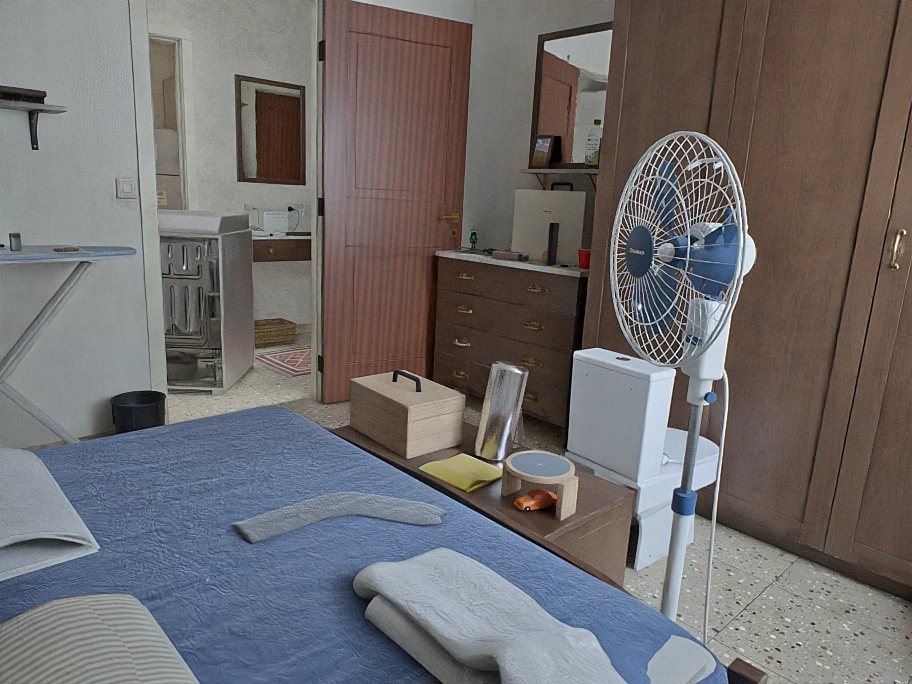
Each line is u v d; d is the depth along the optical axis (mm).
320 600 976
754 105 2040
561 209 3029
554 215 3063
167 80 6450
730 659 1651
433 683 822
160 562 1053
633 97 2352
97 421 2717
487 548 1141
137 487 1306
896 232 1799
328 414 3304
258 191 4665
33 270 2452
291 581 1020
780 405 2094
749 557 2143
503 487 1526
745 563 2105
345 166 3209
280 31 4544
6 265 2391
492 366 1734
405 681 823
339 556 1096
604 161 2464
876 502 1921
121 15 2485
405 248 3471
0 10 2234
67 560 1044
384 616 906
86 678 705
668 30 2225
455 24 3315
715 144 1013
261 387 3692
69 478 1330
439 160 3451
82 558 1053
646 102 2317
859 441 1929
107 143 2538
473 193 3834
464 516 1248
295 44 4637
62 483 1307
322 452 1522
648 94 2307
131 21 2502
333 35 3045
